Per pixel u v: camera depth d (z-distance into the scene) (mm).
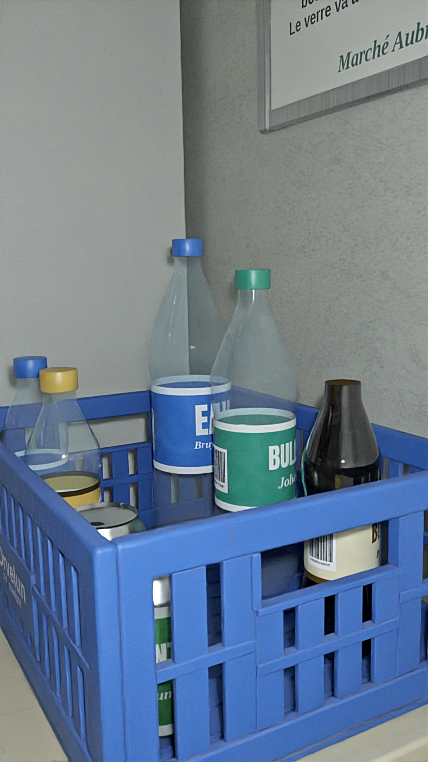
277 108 810
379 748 454
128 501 792
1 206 868
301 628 426
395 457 575
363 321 731
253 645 409
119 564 359
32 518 468
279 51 802
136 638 369
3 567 563
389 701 469
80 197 914
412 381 678
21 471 486
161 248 978
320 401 809
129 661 368
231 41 899
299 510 410
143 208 957
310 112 755
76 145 902
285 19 787
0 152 859
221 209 961
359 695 455
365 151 704
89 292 936
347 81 708
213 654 396
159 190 965
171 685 428
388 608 460
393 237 682
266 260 878
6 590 562
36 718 491
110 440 979
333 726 447
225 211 953
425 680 484
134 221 954
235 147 915
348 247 741
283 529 406
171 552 372
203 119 981
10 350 896
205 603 390
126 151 935
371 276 714
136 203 952
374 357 722
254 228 894
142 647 371
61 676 441
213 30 935
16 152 868
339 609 439
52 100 880
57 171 895
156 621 419
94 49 897
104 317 951
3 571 565
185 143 1034
